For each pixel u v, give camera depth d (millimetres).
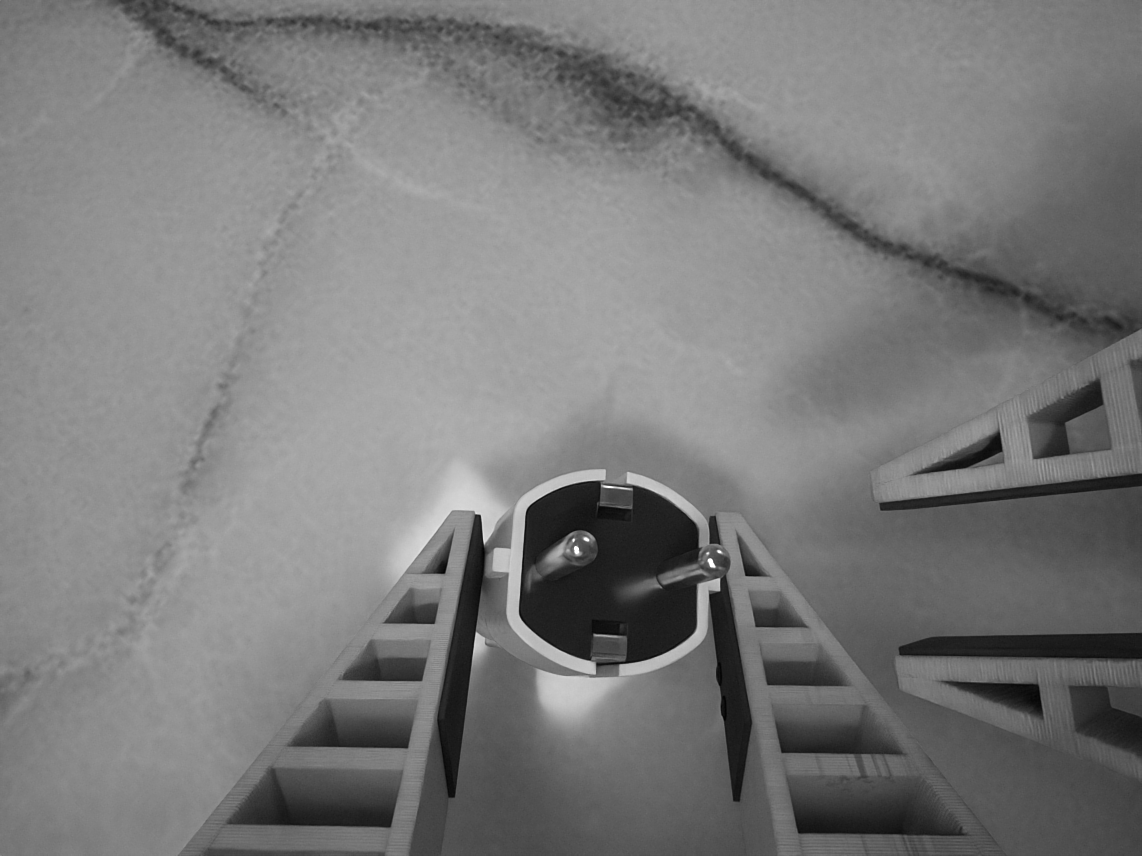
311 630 220
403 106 247
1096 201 236
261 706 217
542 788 212
